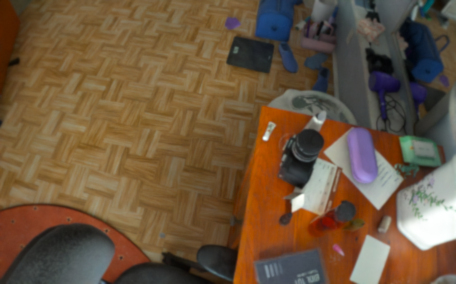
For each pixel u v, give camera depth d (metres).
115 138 1.565
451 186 0.530
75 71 1.769
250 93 1.810
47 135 1.525
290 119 0.832
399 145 0.831
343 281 0.624
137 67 1.827
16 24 1.885
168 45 1.949
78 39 1.917
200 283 0.881
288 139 0.799
